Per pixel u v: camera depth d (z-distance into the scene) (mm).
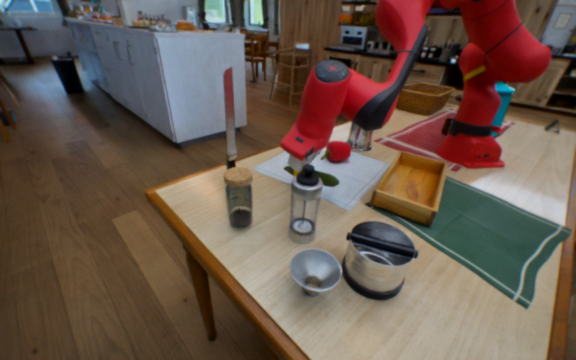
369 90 538
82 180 2068
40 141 2639
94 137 2790
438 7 651
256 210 648
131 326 1118
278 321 410
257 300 439
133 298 1229
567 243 598
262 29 9582
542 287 490
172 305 1208
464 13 707
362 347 382
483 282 493
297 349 376
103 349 1037
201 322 1147
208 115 2672
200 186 728
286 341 384
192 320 1153
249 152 2653
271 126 3340
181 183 736
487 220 657
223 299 1248
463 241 586
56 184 2003
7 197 1837
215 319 1162
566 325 428
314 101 509
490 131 879
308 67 4235
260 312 421
